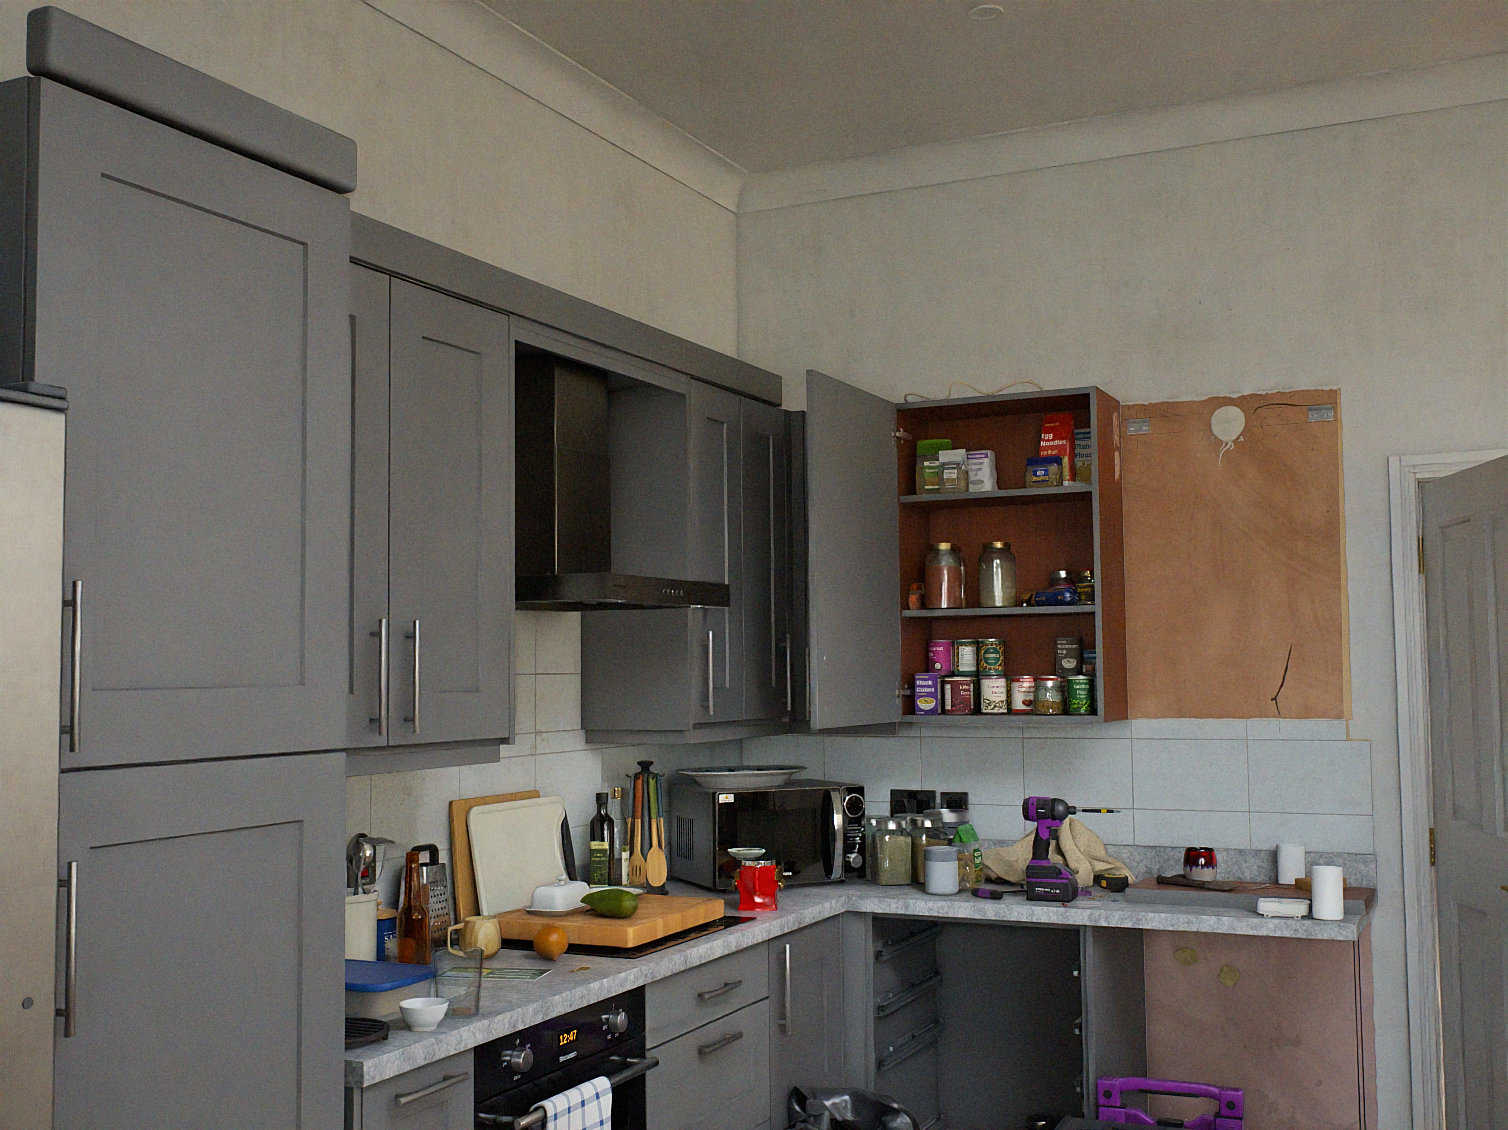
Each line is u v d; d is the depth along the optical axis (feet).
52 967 6.124
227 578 7.534
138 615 7.040
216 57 10.255
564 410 12.275
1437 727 13.626
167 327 7.257
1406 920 13.774
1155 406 15.027
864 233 16.417
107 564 6.897
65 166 6.748
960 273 15.938
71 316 6.747
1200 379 14.852
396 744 9.920
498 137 13.103
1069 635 15.180
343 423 8.289
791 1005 13.039
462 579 10.643
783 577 15.227
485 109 12.951
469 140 12.733
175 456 7.271
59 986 6.561
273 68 10.728
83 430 6.780
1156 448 15.001
